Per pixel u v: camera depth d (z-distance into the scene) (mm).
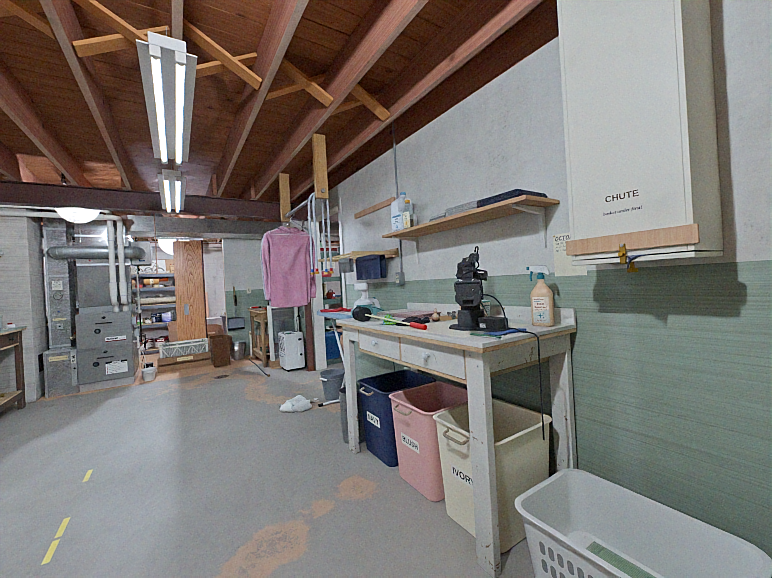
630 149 1094
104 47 1551
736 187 1087
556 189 1594
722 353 1133
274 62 1627
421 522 1551
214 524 1613
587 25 1187
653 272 1286
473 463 1303
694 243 971
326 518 1612
